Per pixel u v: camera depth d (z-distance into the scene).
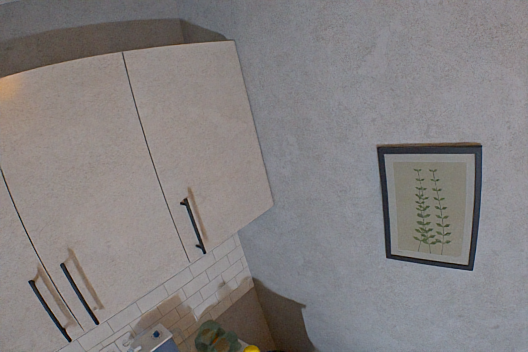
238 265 1.478
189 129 0.881
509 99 0.527
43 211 0.553
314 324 1.344
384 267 0.943
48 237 0.559
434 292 0.835
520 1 0.421
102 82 0.662
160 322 1.113
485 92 0.562
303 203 1.093
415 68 0.660
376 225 0.910
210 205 0.947
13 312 0.464
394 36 0.663
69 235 0.601
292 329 1.502
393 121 0.754
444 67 0.610
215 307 1.353
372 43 0.709
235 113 1.028
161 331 0.969
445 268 0.783
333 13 0.745
